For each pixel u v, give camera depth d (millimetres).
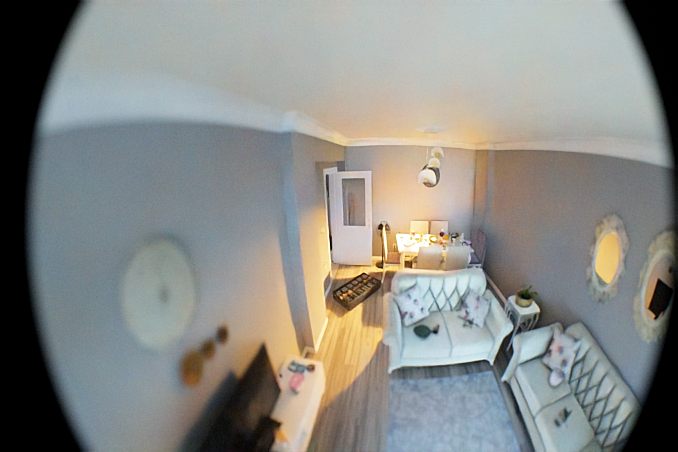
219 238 1127
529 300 1892
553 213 1762
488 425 1251
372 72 980
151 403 420
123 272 434
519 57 498
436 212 4646
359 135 3844
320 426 1596
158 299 589
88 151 227
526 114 1157
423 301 2499
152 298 554
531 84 664
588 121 640
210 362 923
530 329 2061
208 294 998
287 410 1377
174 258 719
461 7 374
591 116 551
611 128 459
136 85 369
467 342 1955
